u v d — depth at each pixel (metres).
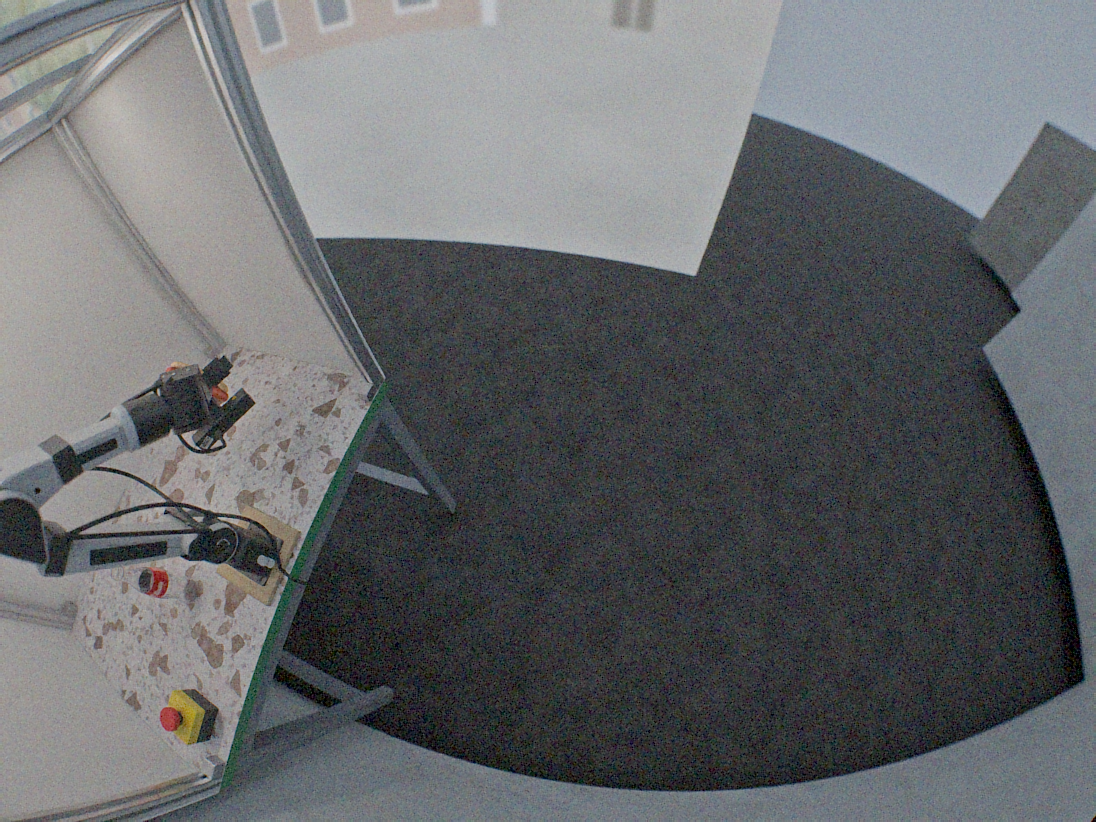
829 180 4.126
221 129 0.277
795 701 0.955
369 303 2.130
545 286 2.201
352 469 0.663
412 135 1.839
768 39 1.017
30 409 0.300
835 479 1.481
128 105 0.226
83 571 0.188
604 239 2.268
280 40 1.261
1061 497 0.997
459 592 1.247
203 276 0.542
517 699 1.034
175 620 0.408
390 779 0.577
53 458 0.166
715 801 0.639
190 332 0.676
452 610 1.208
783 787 0.663
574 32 1.235
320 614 1.157
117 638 0.358
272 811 0.311
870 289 2.440
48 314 0.314
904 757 0.697
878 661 0.979
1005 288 3.138
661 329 2.009
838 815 0.430
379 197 2.265
